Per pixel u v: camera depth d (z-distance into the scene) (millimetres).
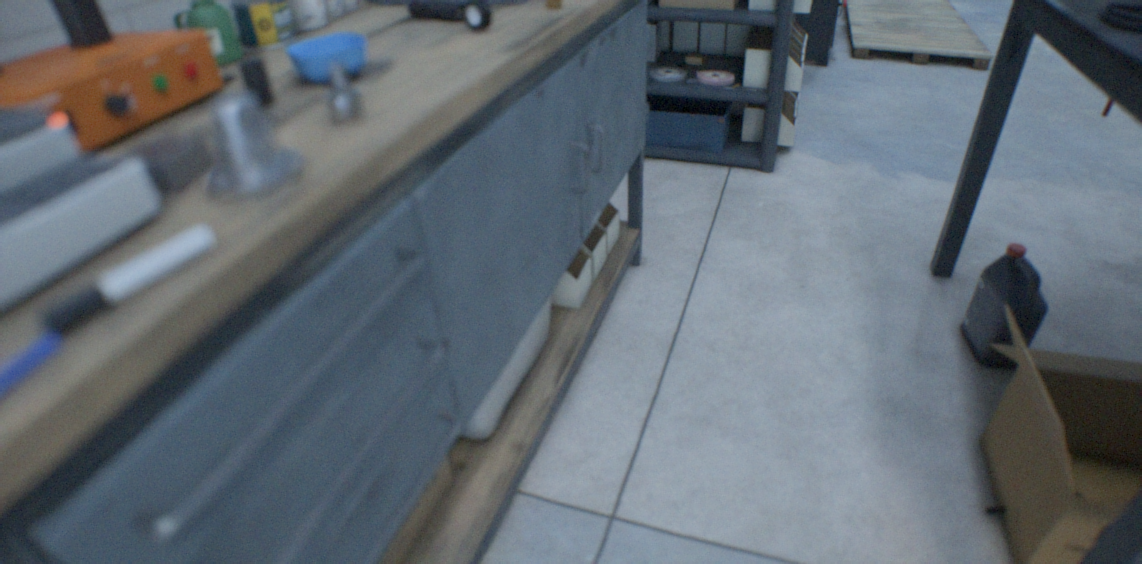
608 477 1364
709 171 2555
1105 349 1567
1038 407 1080
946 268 1857
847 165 2548
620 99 1455
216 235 491
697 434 1446
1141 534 706
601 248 1744
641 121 1684
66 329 391
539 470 1391
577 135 1204
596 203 1402
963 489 1259
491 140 864
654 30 2663
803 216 2223
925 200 2278
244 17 999
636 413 1512
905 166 2521
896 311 1758
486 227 899
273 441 545
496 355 1008
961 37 3848
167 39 745
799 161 2597
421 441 811
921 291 1826
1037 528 1056
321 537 632
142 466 417
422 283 752
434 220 757
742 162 2540
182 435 447
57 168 497
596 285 1710
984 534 1170
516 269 1031
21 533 355
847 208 2255
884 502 1253
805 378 1567
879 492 1274
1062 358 1275
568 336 1544
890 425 1419
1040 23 1262
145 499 422
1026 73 3490
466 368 910
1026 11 1352
